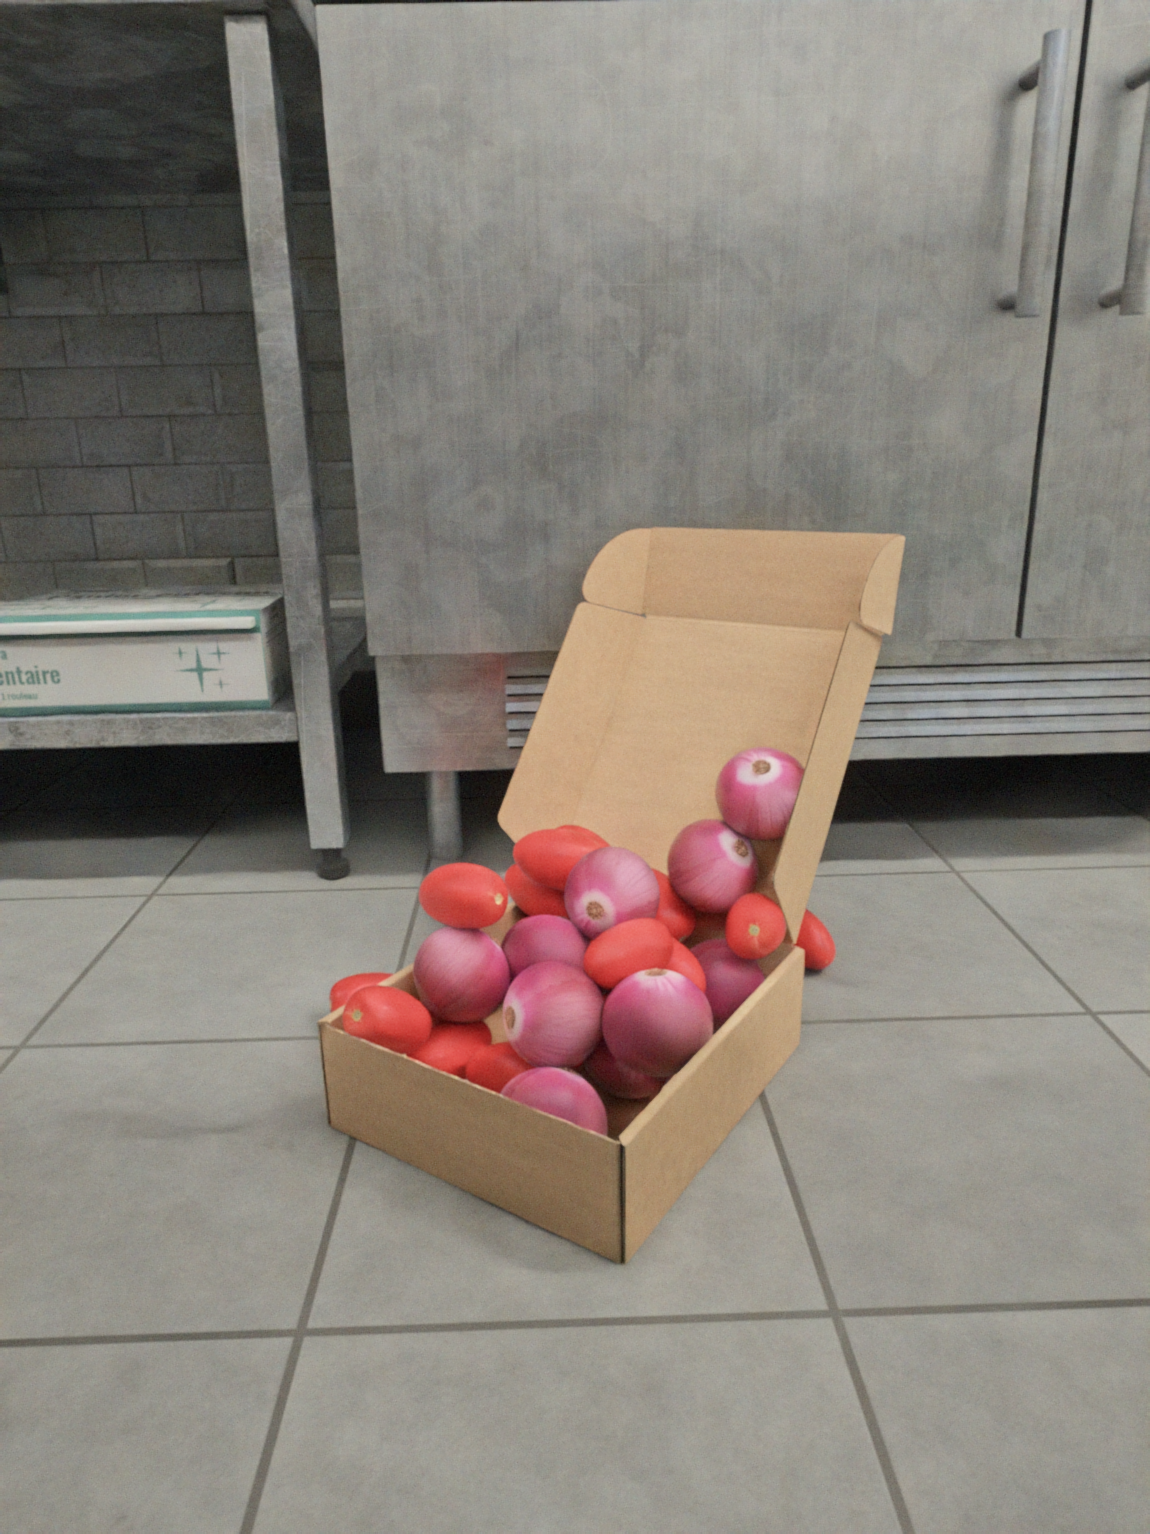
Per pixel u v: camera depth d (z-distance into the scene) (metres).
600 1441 0.505
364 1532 0.465
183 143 1.290
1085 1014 0.865
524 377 0.981
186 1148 0.724
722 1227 0.640
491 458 1.002
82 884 1.172
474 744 1.142
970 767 1.511
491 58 0.901
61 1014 0.901
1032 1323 0.566
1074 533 1.037
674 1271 0.607
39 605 1.154
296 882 1.164
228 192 1.540
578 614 0.952
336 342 1.617
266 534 1.704
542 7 0.890
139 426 1.648
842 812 1.342
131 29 0.939
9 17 0.907
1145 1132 0.718
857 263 0.957
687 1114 0.656
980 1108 0.748
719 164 0.930
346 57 0.898
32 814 1.403
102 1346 0.565
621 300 0.962
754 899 0.769
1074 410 1.001
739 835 0.810
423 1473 0.491
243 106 0.929
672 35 0.898
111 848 1.276
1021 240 0.954
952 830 1.272
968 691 1.136
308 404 1.029
